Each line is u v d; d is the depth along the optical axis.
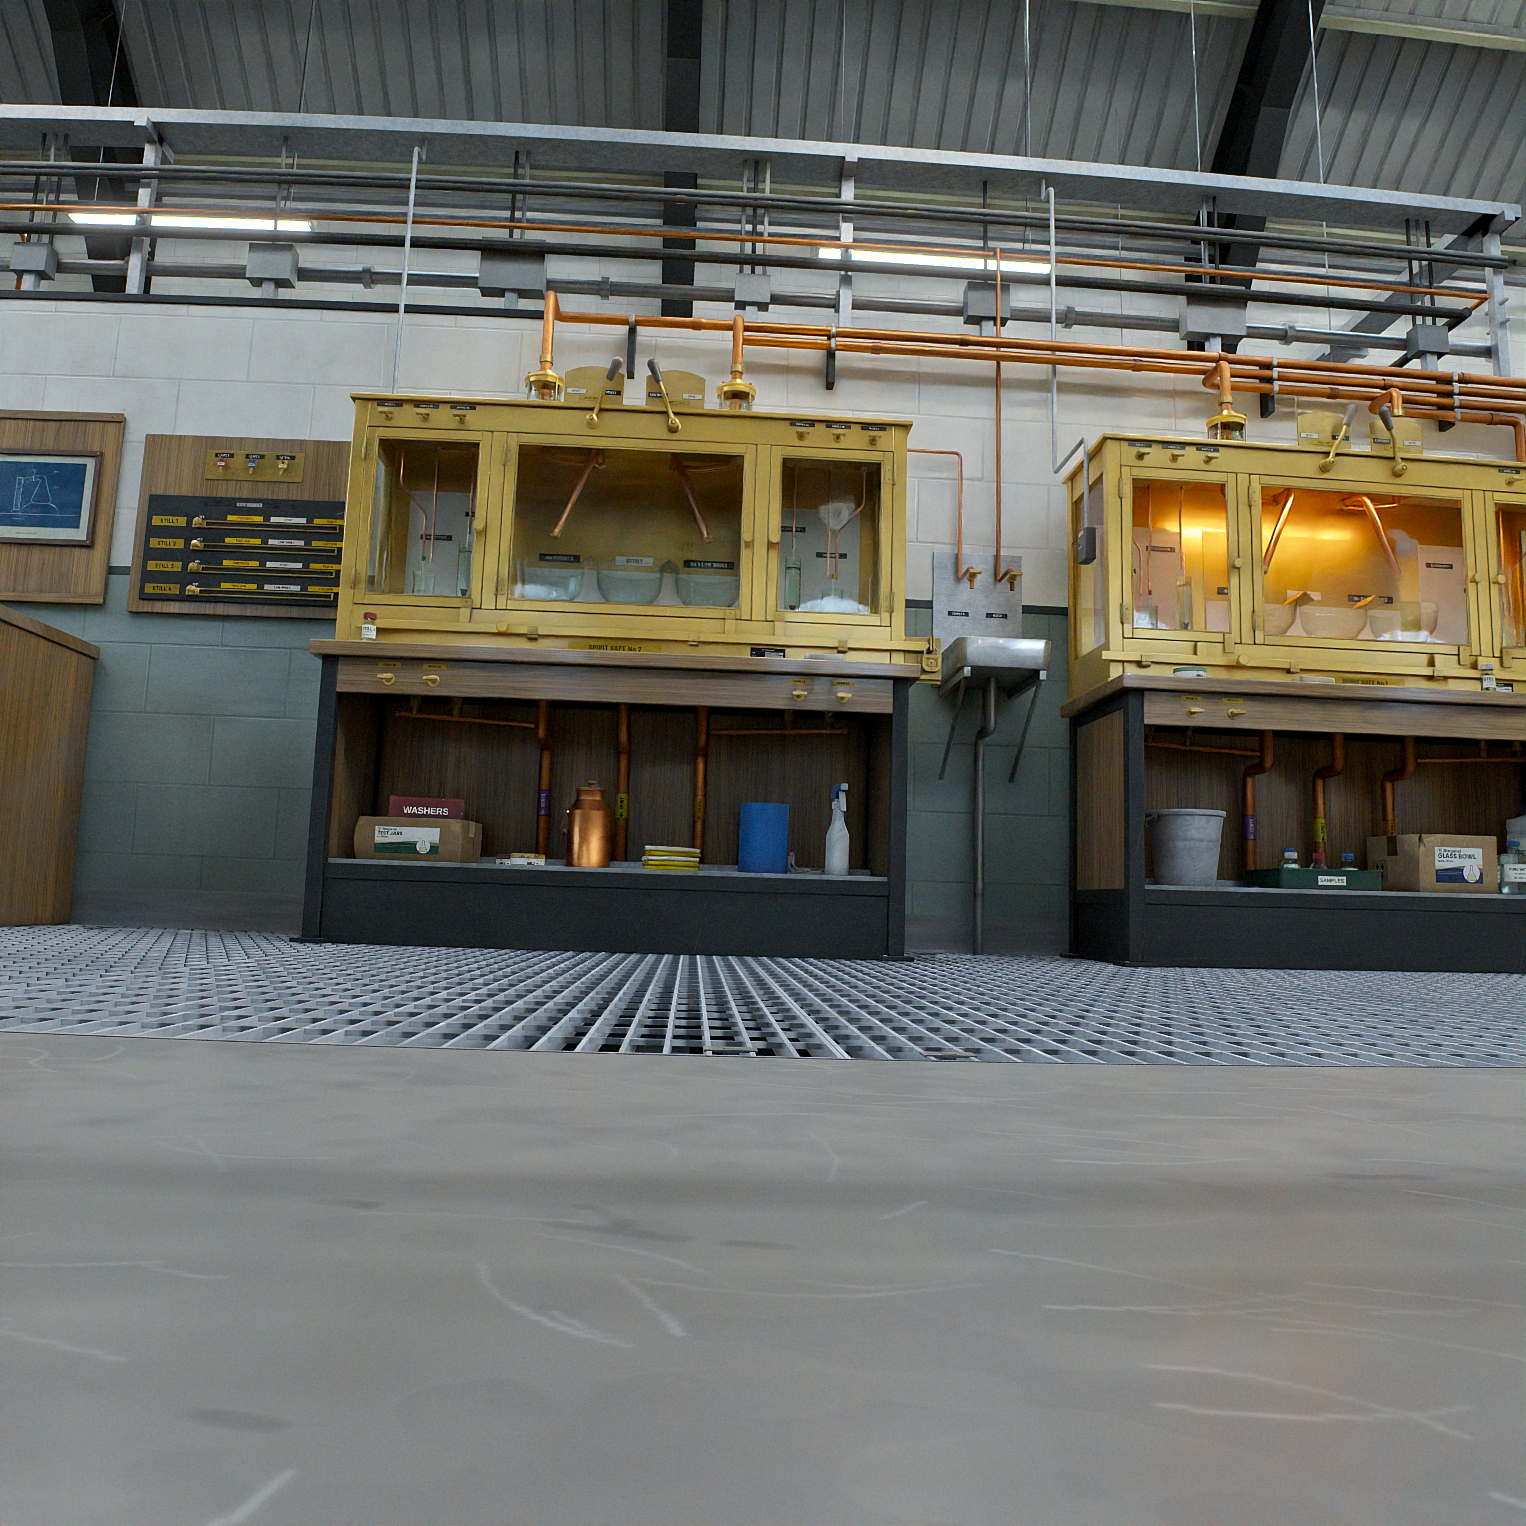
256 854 3.617
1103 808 3.397
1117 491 3.402
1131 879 3.144
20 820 3.245
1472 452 4.033
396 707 3.559
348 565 3.239
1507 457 4.040
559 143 3.988
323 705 3.068
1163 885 3.185
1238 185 4.099
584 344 3.879
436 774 3.542
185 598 3.664
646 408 3.332
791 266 3.969
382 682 3.084
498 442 3.307
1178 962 3.135
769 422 3.362
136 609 3.660
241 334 3.812
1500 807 3.737
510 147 4.015
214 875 3.602
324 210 3.995
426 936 3.023
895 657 3.302
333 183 3.919
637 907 3.065
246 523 3.703
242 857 3.613
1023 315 4.113
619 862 3.413
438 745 3.553
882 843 3.308
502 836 3.532
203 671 3.674
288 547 3.701
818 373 3.916
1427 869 3.271
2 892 3.166
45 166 3.868
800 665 3.130
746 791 3.593
